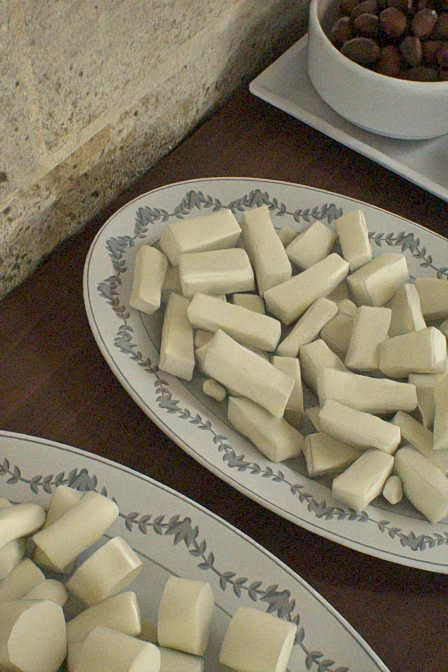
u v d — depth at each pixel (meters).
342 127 0.692
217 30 0.667
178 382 0.567
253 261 0.596
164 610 0.469
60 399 0.579
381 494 0.540
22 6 0.505
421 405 0.545
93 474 0.527
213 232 0.595
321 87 0.673
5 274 0.615
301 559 0.528
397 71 0.648
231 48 0.690
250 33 0.701
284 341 0.568
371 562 0.528
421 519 0.525
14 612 0.455
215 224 0.599
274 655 0.458
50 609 0.462
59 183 0.610
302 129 0.697
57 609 0.465
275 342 0.565
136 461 0.558
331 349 0.580
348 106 0.660
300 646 0.484
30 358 0.593
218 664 0.490
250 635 0.462
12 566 0.482
